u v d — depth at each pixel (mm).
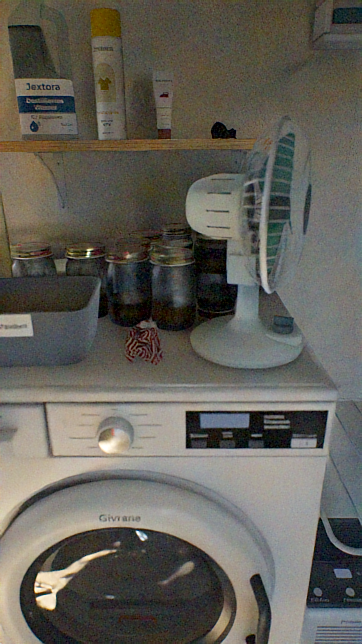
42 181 1089
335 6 883
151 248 819
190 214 612
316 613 1020
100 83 857
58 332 601
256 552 655
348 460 1413
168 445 606
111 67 845
